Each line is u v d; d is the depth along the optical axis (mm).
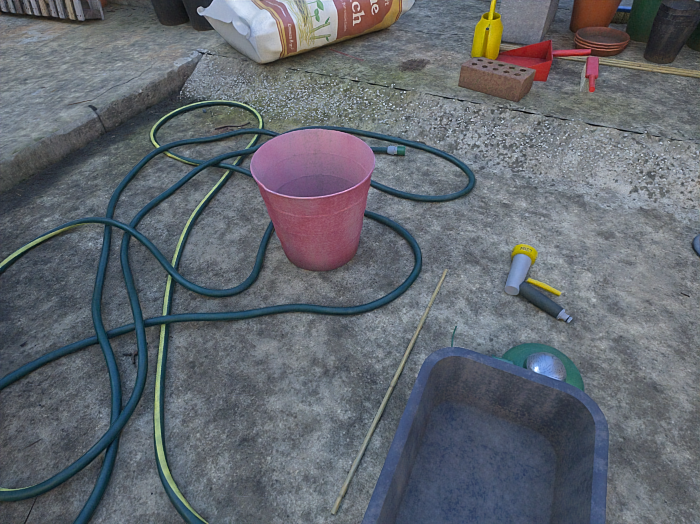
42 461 777
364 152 1008
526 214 1203
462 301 997
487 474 731
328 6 1721
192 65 1876
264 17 1642
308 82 1704
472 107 1484
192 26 2135
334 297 1019
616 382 843
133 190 1352
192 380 880
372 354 907
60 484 732
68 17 2345
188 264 1114
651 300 979
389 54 1814
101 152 1519
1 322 1003
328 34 1770
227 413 828
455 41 1890
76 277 1096
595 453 627
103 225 1237
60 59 1912
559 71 1636
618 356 883
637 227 1150
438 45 1865
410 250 1120
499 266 1069
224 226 1214
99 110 1573
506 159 1381
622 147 1306
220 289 1050
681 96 1462
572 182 1298
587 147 1333
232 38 1856
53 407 850
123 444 793
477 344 915
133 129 1627
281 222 961
